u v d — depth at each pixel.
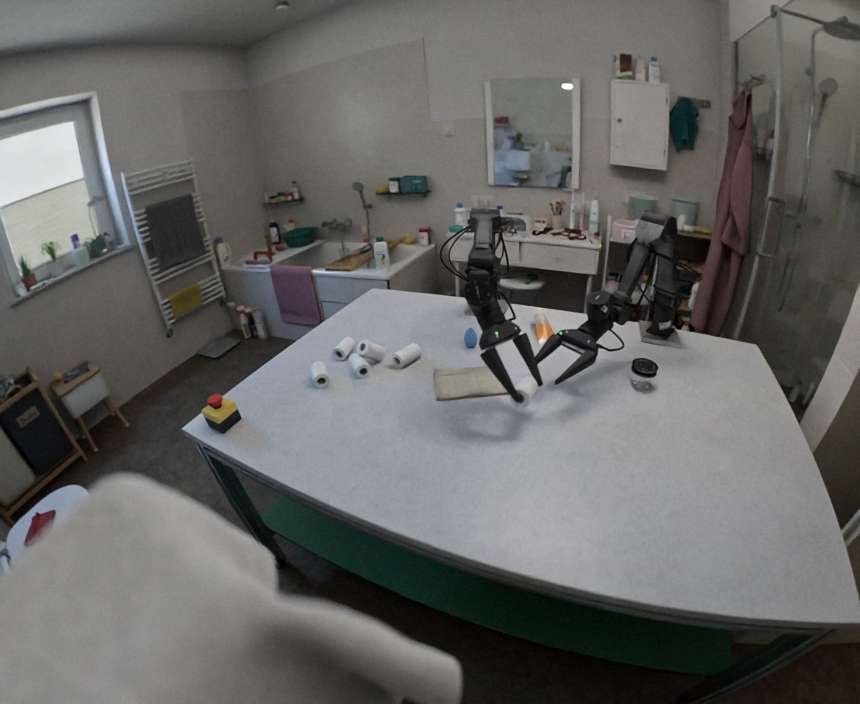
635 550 0.517
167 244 2.269
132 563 0.147
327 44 2.201
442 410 0.881
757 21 0.980
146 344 2.358
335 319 1.369
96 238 1.918
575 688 0.798
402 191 2.525
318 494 0.685
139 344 2.303
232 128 2.604
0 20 0.586
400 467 0.736
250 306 2.885
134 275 2.172
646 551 0.511
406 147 2.437
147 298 2.306
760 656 0.449
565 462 0.707
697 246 1.943
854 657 0.502
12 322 1.411
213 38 2.024
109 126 1.688
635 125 1.646
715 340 1.051
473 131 2.198
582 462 0.701
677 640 0.687
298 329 2.762
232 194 2.809
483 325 0.792
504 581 0.568
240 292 2.854
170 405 2.180
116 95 1.643
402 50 2.052
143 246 2.128
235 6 1.610
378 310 1.407
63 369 1.773
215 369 2.541
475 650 0.953
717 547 0.481
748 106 1.032
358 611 1.091
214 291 2.776
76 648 0.101
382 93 2.277
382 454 0.771
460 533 0.595
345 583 1.185
